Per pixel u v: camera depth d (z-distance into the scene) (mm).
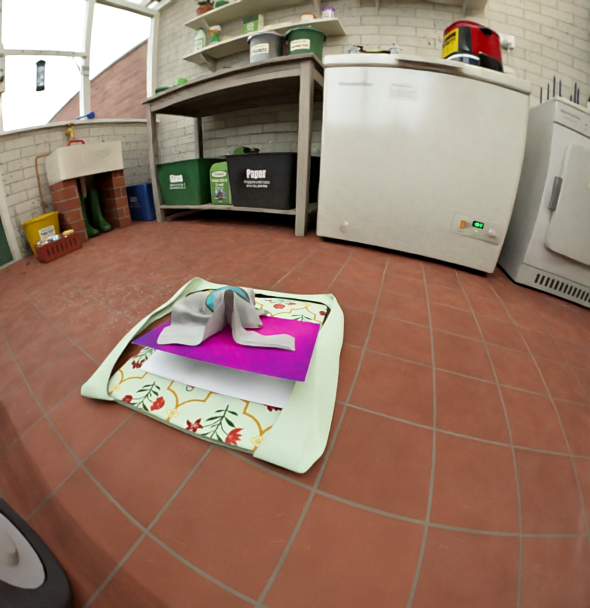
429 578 154
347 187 959
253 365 353
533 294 786
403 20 774
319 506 245
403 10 730
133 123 1543
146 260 924
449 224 853
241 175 1176
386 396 393
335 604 145
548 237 670
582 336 525
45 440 257
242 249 1023
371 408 373
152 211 1648
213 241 1131
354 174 920
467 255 874
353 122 811
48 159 974
